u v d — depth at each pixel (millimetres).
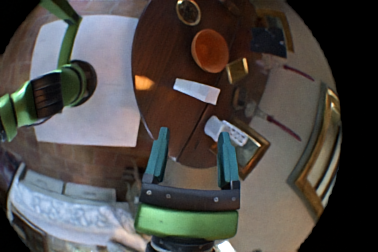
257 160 323
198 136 417
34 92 91
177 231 66
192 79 293
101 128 432
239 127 402
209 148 475
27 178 592
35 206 394
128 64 348
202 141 441
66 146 900
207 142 457
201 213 74
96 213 876
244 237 347
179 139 389
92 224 740
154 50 222
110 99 390
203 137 431
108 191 1340
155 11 162
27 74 355
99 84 345
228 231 57
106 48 287
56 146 845
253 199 432
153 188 94
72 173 1077
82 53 259
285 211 210
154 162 121
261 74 384
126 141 507
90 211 853
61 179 1047
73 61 232
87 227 684
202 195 84
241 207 479
